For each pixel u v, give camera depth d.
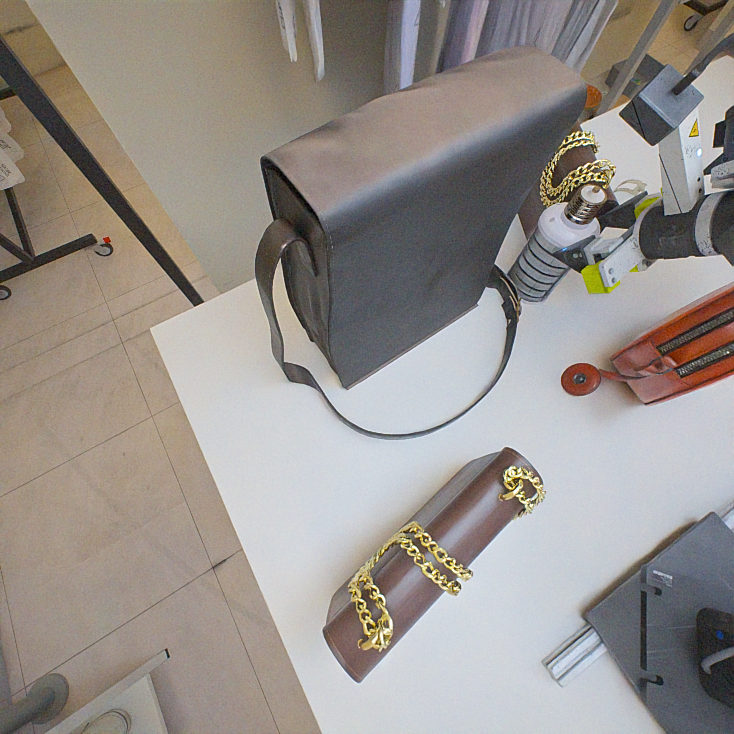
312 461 0.471
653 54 2.212
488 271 0.482
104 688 1.059
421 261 0.339
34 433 1.343
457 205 0.290
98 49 0.708
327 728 0.370
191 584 1.158
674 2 1.105
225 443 0.480
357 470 0.466
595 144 0.481
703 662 0.341
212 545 1.200
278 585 0.418
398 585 0.293
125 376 1.428
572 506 0.449
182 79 0.819
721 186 0.308
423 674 0.386
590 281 0.383
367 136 0.239
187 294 0.970
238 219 1.207
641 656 0.369
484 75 0.267
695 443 0.478
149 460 1.305
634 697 0.378
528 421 0.490
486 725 0.370
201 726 1.026
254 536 0.437
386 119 0.246
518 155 0.281
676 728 0.349
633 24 1.589
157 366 1.443
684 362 0.376
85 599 1.143
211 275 1.343
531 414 0.493
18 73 0.485
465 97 0.255
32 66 2.124
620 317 0.550
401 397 0.503
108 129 1.972
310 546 0.433
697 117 0.297
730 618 0.347
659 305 0.557
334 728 0.370
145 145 0.885
